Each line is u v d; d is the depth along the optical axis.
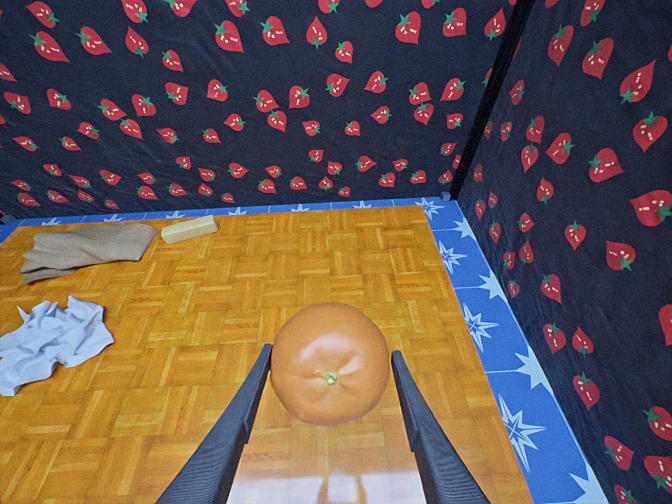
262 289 0.566
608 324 0.338
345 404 0.127
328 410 0.127
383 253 0.617
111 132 0.568
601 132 0.333
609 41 0.317
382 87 0.527
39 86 0.498
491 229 0.576
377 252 0.620
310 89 0.524
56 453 0.396
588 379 0.369
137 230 0.649
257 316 0.527
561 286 0.405
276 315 0.528
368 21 0.450
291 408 0.132
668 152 0.268
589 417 0.370
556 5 0.386
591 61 0.340
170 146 0.597
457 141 0.619
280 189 0.698
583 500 0.350
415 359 0.468
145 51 0.466
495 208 0.558
